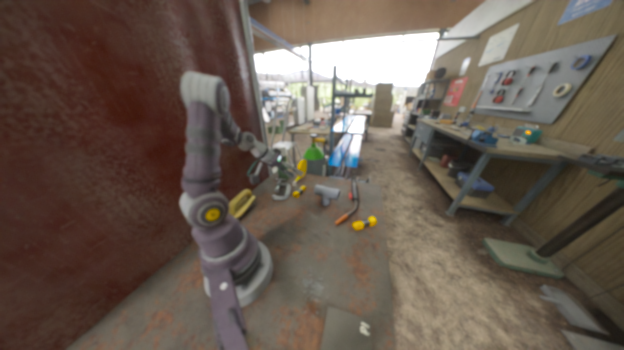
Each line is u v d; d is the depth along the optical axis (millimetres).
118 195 340
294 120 7539
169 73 397
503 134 1759
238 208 578
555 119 1248
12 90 198
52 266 262
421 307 944
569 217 1076
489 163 1956
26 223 230
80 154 275
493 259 1202
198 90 190
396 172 2772
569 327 776
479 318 864
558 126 1225
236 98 649
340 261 417
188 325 287
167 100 410
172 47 387
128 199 358
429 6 5532
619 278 789
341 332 276
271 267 383
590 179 987
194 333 277
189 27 424
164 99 403
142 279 414
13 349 221
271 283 367
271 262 394
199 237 244
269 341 270
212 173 224
